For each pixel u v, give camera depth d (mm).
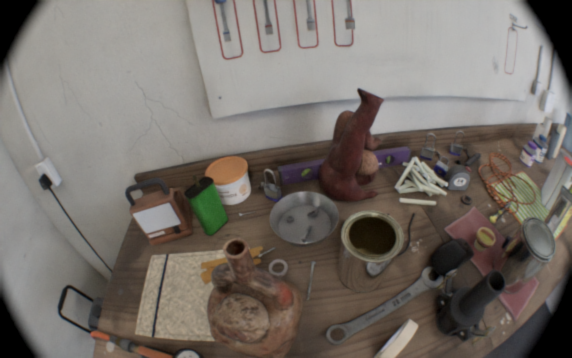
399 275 391
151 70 478
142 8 372
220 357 309
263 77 504
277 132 637
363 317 334
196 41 429
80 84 445
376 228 399
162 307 382
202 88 532
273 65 488
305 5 404
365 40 461
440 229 451
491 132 674
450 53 474
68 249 834
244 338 198
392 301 346
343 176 497
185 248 503
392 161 641
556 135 471
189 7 375
